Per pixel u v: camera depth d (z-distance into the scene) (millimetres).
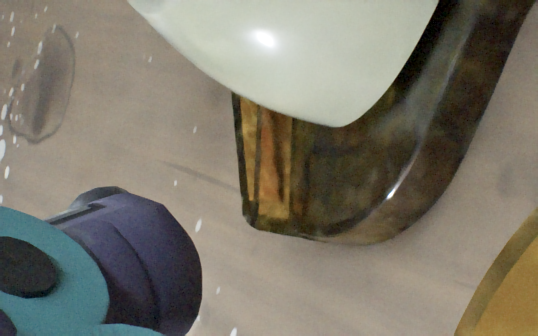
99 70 367
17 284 95
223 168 285
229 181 281
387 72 209
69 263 101
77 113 376
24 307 94
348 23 202
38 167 399
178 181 305
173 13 210
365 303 226
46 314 94
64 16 404
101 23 372
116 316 103
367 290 226
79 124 373
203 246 287
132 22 351
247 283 266
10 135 431
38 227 103
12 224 101
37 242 101
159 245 110
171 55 323
